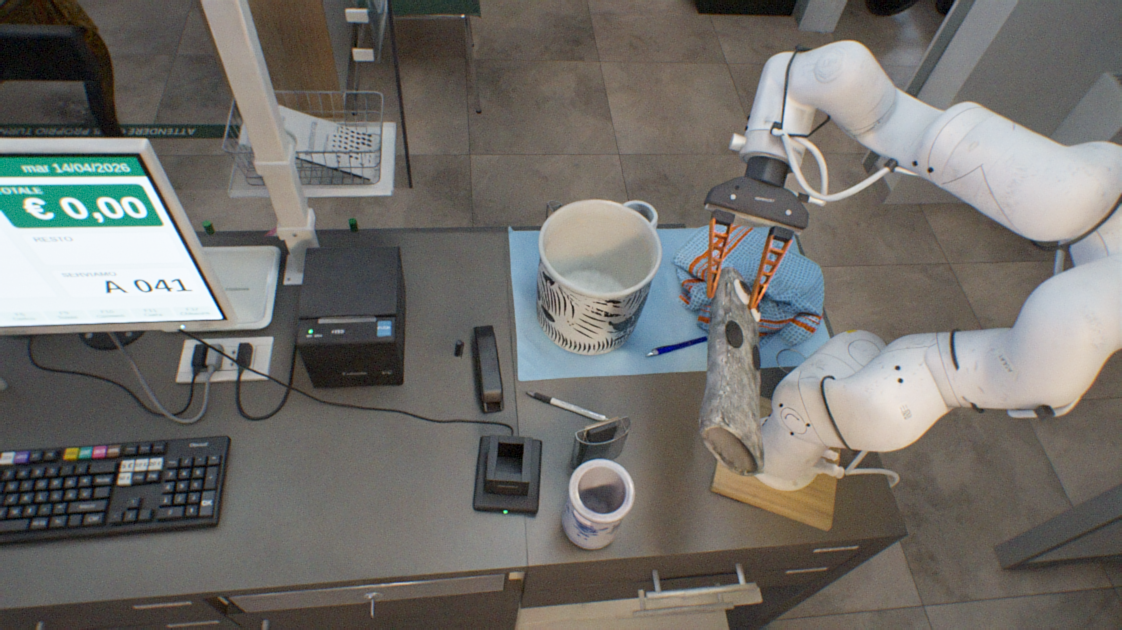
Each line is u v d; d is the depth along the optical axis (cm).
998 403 73.8
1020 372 68.0
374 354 109.3
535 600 123.6
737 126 306.7
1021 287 270.1
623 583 120.0
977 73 237.2
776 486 111.6
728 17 352.2
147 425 110.5
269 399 114.8
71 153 70.5
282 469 108.6
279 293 126.3
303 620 118.0
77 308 90.5
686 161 291.4
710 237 88.5
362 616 120.0
